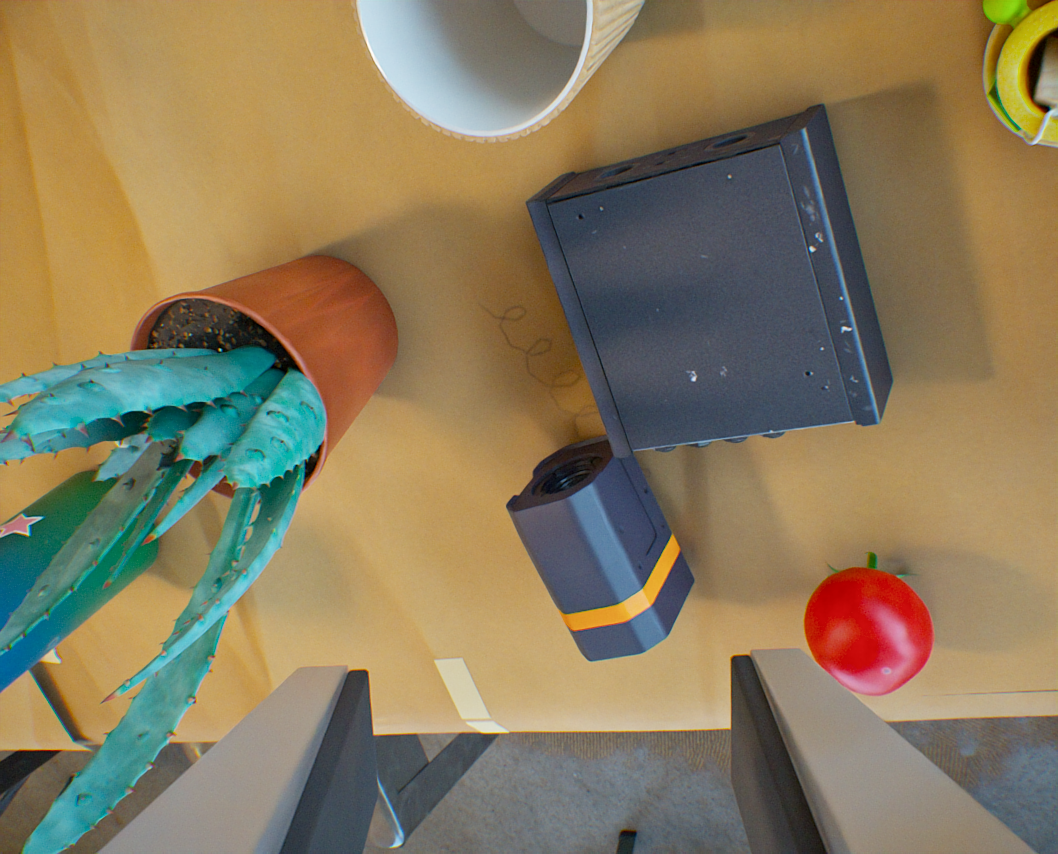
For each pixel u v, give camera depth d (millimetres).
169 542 803
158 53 615
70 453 801
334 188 610
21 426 385
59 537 735
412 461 678
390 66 445
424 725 791
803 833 80
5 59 659
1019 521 544
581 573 567
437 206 590
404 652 759
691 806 2012
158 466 557
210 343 565
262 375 530
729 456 591
